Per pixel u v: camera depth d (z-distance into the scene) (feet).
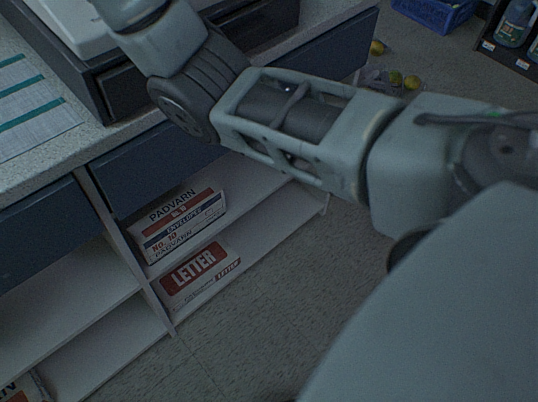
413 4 7.744
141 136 2.156
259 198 3.736
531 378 0.410
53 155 1.916
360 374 0.407
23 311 3.068
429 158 0.858
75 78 1.868
